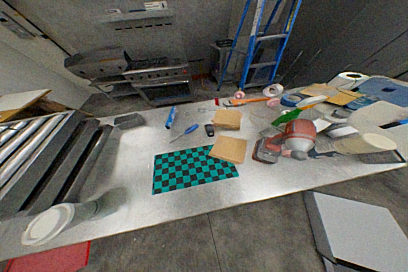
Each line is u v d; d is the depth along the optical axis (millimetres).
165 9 1060
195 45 2128
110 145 519
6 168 292
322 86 704
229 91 2313
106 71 1599
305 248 766
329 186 1010
